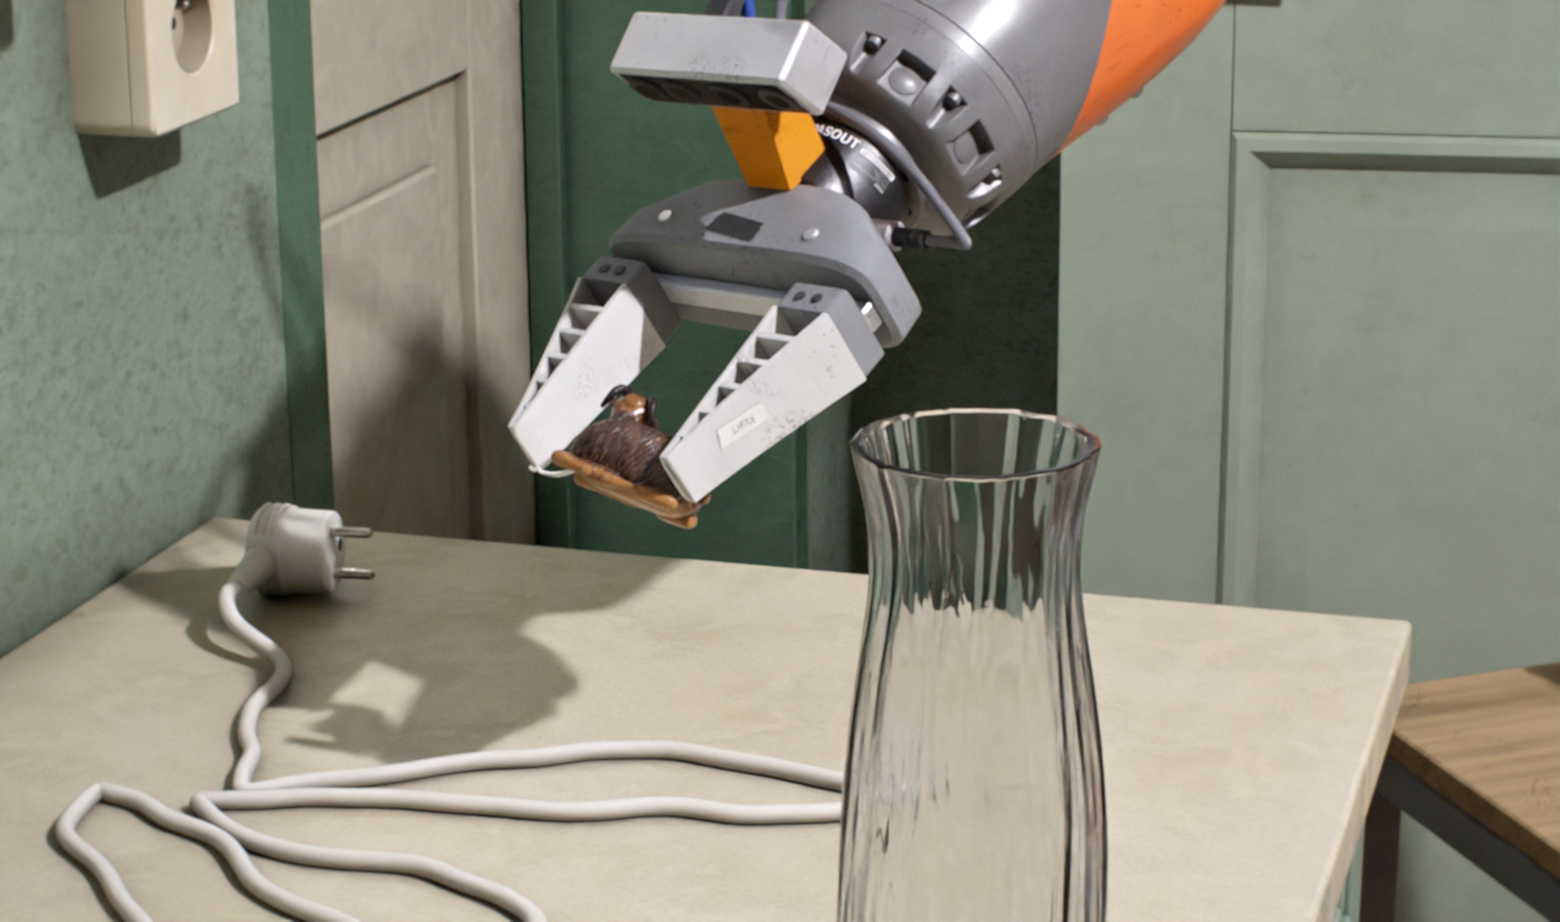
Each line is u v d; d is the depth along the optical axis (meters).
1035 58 1.157
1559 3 2.084
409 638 1.309
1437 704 1.654
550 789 1.153
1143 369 2.192
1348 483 2.204
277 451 1.539
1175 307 2.176
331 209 2.102
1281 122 2.130
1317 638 1.297
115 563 1.387
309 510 1.355
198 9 1.354
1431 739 1.607
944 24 1.146
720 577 1.380
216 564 1.403
